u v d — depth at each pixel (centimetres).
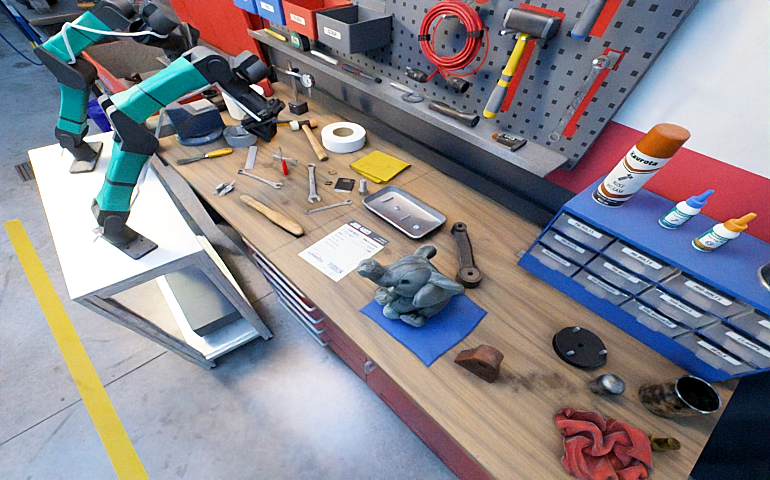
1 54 376.8
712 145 66.6
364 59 115.2
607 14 62.9
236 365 158.2
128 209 86.8
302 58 121.2
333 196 112.5
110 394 148.4
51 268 191.0
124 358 158.9
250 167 121.0
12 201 225.3
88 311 174.2
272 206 108.6
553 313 85.8
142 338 165.6
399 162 124.0
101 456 133.4
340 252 96.8
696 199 63.1
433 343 79.4
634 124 73.7
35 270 189.8
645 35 61.0
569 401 71.9
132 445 136.1
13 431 138.1
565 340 78.6
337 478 130.8
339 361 160.8
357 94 134.9
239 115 139.8
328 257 95.4
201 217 220.5
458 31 85.4
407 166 122.5
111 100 71.3
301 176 118.9
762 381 89.2
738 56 56.9
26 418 141.4
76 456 133.1
